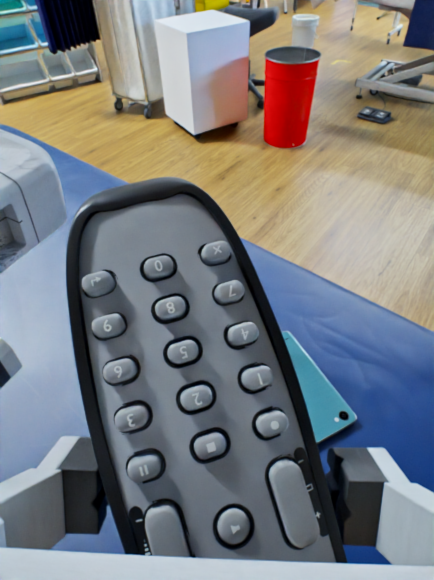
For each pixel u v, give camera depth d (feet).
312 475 0.291
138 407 0.276
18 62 9.944
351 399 1.449
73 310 0.297
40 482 0.271
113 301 0.304
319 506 0.286
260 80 9.065
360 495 0.287
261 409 0.294
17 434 1.406
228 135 7.981
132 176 6.975
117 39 7.847
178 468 0.275
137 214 0.325
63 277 1.982
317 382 1.475
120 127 8.467
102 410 0.287
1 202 0.477
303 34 11.798
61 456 0.304
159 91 8.438
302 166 6.994
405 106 8.714
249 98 9.350
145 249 0.316
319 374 1.498
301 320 1.725
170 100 7.924
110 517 1.204
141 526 0.269
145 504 0.271
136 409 0.274
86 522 0.297
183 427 0.282
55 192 0.558
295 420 0.300
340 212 5.980
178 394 0.287
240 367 0.300
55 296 1.890
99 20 7.794
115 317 0.289
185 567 0.176
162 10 7.717
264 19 7.765
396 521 0.275
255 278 0.320
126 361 0.282
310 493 0.287
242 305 0.317
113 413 0.286
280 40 12.855
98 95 9.900
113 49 8.117
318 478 0.290
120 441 0.281
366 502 0.288
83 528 0.298
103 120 8.772
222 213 0.331
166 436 0.280
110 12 7.388
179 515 0.272
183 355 0.287
